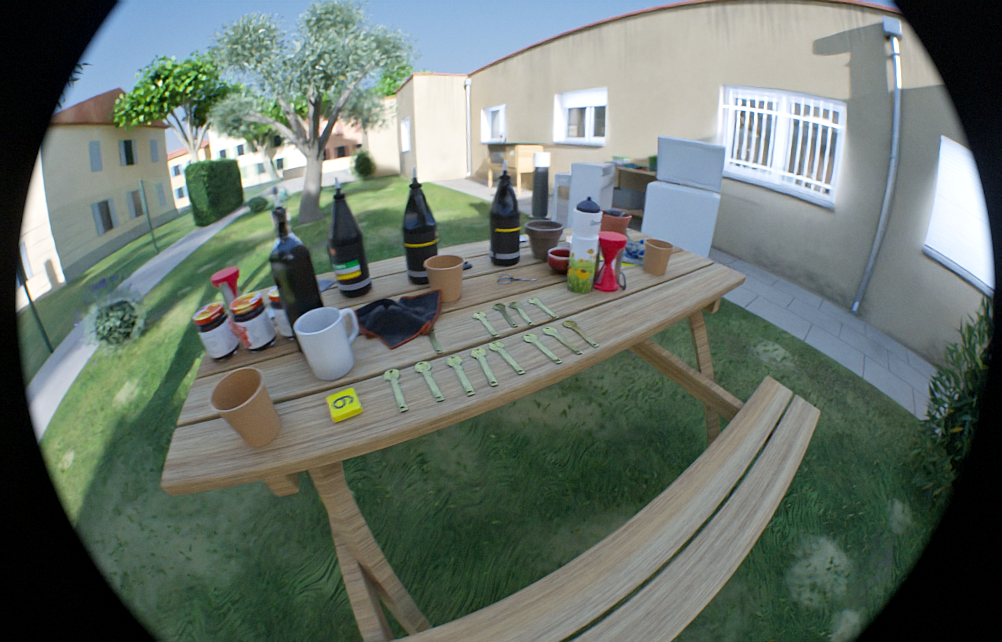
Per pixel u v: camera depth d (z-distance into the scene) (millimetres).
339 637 449
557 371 487
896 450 648
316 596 549
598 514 879
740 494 484
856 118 1371
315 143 4096
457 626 318
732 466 555
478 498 952
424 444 1156
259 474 288
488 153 6799
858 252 1787
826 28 1155
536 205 4296
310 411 386
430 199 5885
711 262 939
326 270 2788
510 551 776
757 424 649
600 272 736
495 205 794
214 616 328
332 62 2592
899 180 1156
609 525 836
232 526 661
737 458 571
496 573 709
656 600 332
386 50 4404
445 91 8008
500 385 456
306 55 2435
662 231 2722
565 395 1410
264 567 575
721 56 2432
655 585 358
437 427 406
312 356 419
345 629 478
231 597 424
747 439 613
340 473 456
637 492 938
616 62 3806
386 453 1100
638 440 1151
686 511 483
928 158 755
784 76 1893
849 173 1667
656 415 1263
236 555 570
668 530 454
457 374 473
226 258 3371
